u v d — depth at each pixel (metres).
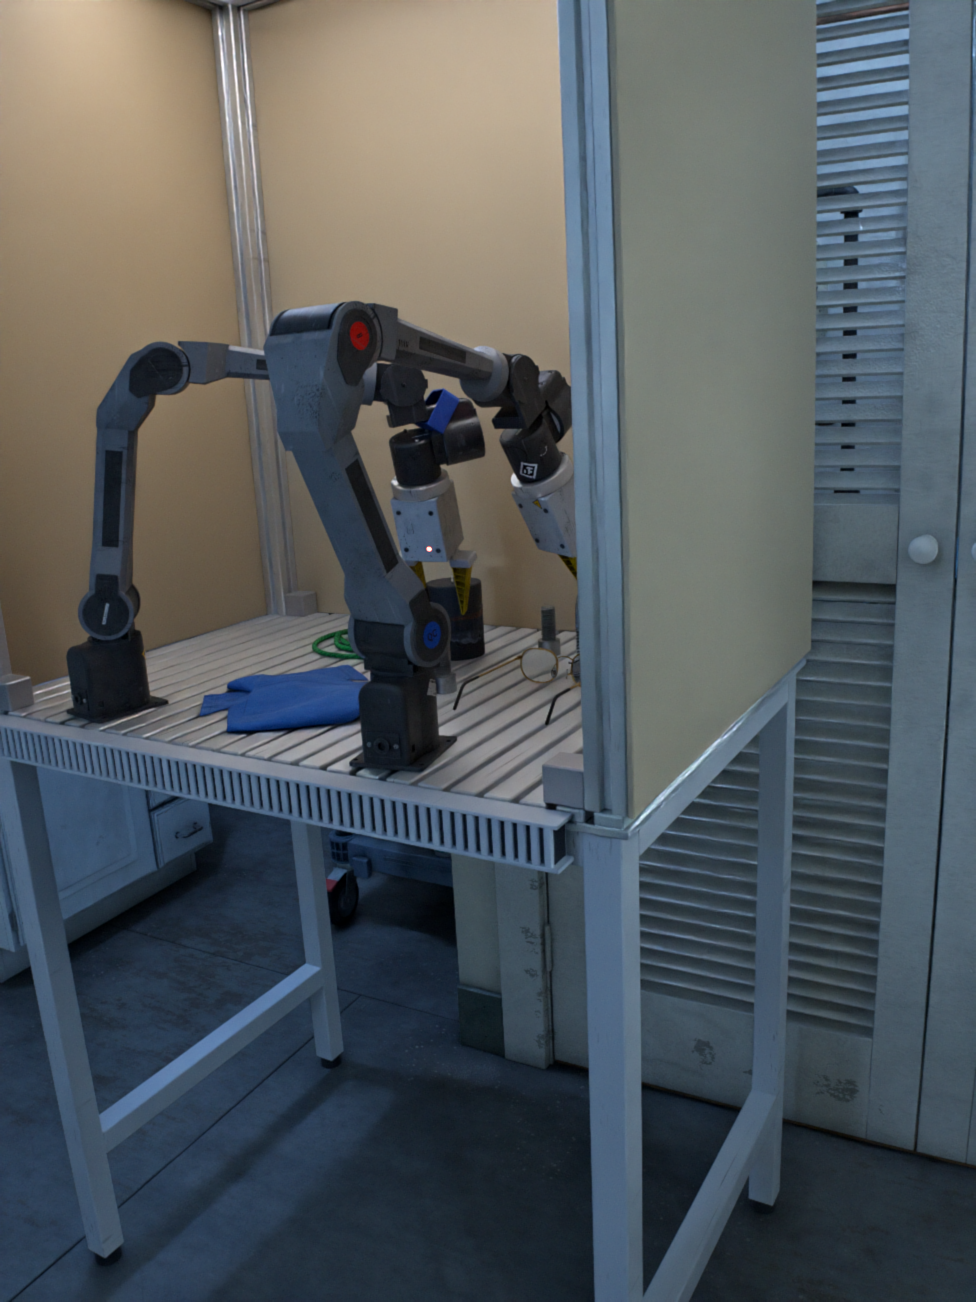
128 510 1.202
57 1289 1.471
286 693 1.216
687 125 0.856
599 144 0.750
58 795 2.298
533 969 1.887
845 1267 1.447
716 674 1.028
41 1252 1.540
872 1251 1.471
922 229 1.336
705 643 0.992
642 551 0.838
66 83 1.349
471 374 1.061
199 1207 1.626
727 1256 1.482
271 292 1.666
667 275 0.840
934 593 1.438
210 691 1.320
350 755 1.074
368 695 1.003
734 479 1.031
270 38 1.557
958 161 1.297
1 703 1.278
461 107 1.432
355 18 1.479
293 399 0.897
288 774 1.023
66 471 1.408
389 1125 1.801
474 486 1.564
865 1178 1.613
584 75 0.752
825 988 1.670
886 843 1.552
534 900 1.850
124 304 1.467
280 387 0.905
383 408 1.612
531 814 0.898
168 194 1.517
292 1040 2.060
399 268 1.540
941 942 1.547
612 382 0.789
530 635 1.549
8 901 2.226
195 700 1.284
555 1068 1.934
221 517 1.668
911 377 1.386
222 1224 1.589
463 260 1.486
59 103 1.343
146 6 1.447
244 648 1.541
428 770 1.007
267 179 1.619
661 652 0.892
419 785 0.974
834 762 1.563
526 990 1.906
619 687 0.847
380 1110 1.841
